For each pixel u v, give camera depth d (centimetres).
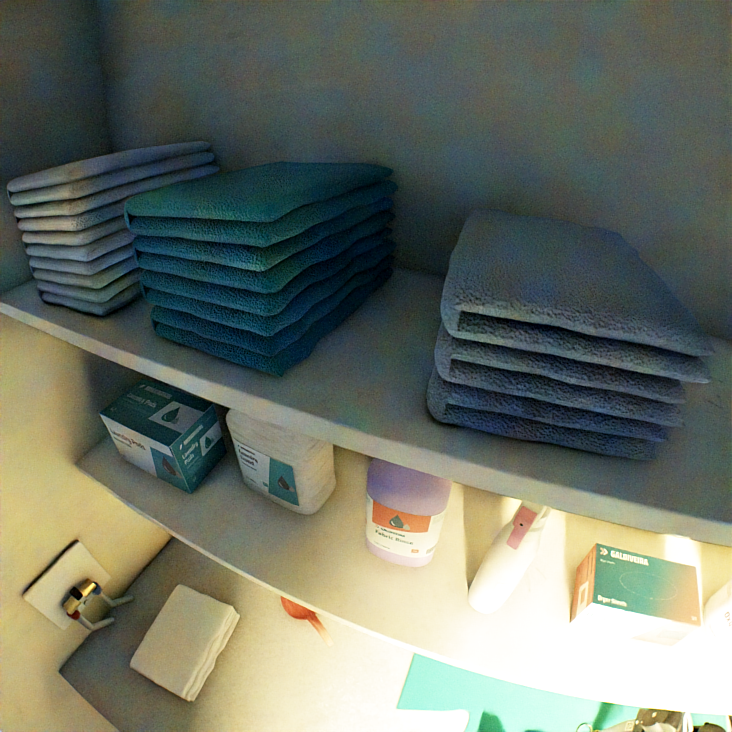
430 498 43.7
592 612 40.5
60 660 63.9
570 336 19.4
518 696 64.7
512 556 39.9
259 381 29.9
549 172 37.6
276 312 27.5
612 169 34.4
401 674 71.4
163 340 35.2
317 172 34.1
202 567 92.4
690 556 49.1
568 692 36.6
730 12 20.2
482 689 67.0
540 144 36.4
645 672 35.7
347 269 36.6
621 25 26.3
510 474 22.3
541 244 27.5
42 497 61.1
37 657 57.9
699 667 33.9
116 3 43.9
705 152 28.8
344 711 64.4
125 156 36.1
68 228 33.3
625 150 32.8
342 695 67.4
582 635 42.1
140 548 88.8
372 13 35.2
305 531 58.6
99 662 66.7
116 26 46.3
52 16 39.3
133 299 42.6
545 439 23.4
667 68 26.5
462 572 52.3
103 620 73.7
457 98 37.3
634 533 54.7
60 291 39.9
